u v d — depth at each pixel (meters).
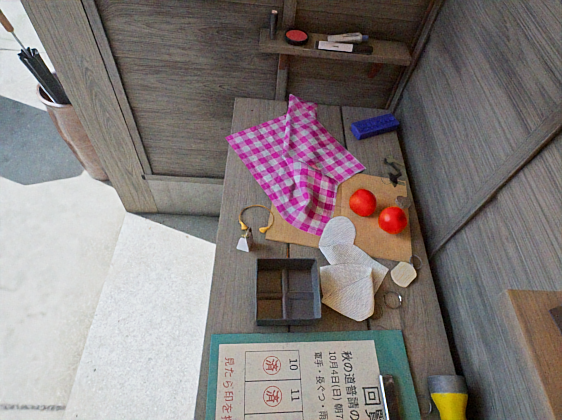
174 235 1.453
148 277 1.342
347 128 0.897
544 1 0.468
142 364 1.171
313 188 0.754
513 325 0.314
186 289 1.330
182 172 1.288
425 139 0.786
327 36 0.837
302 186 0.743
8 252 1.340
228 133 1.128
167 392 1.133
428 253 0.727
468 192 0.618
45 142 1.660
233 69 0.938
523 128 0.496
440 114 0.732
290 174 0.785
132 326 1.236
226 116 1.073
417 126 0.830
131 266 1.359
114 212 1.485
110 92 0.983
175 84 0.974
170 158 1.229
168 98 1.011
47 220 1.433
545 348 0.297
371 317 0.624
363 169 0.820
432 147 0.753
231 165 0.789
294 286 0.640
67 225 1.429
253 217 0.718
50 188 1.520
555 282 0.425
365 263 0.679
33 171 1.561
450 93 0.701
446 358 0.597
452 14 0.704
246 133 0.849
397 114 0.967
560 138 0.435
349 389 0.548
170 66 0.930
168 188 1.357
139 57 0.902
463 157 0.641
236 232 0.694
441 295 0.686
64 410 1.077
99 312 1.251
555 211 0.433
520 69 0.510
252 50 0.887
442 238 0.676
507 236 0.518
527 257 0.470
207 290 1.336
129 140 1.139
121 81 0.958
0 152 1.601
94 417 1.075
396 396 0.543
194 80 0.964
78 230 1.422
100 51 0.882
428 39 0.811
